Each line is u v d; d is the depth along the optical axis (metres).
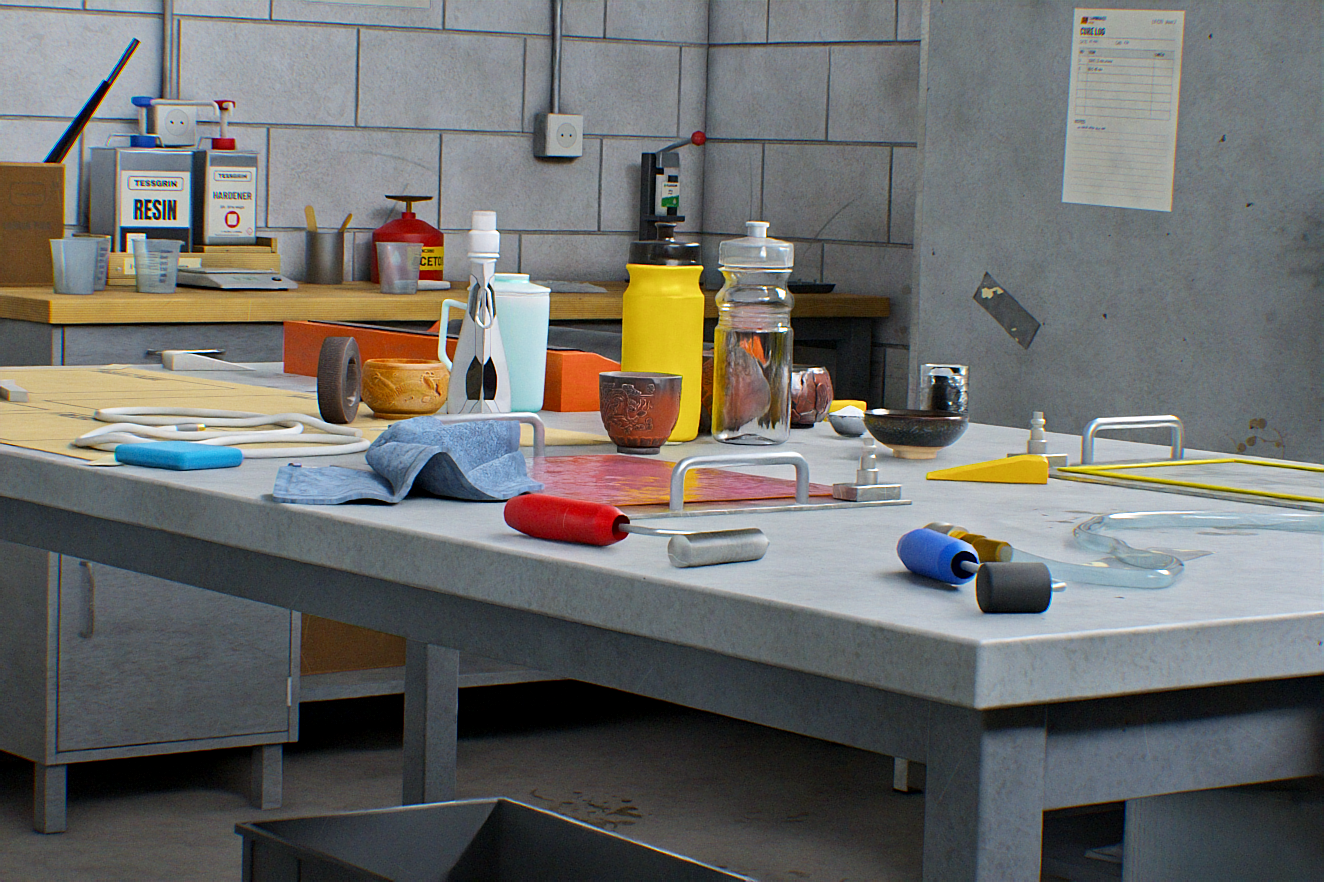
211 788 5.976
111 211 6.034
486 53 6.685
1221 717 2.006
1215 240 4.558
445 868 3.777
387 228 6.423
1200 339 4.586
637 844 3.581
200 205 6.165
